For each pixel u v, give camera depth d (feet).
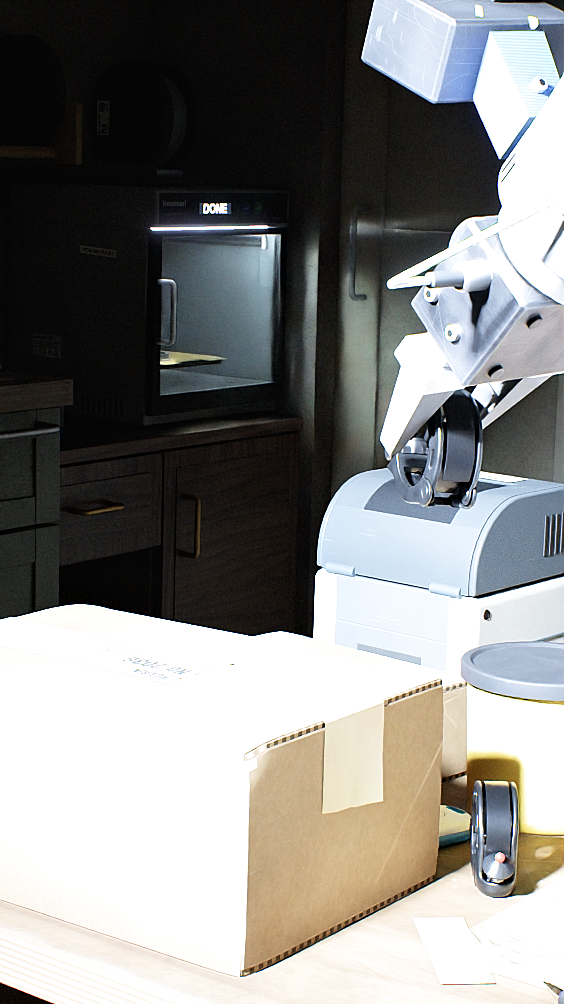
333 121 11.741
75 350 11.313
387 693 3.075
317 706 2.985
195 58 12.203
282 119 11.844
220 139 12.157
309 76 11.683
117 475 10.725
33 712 3.011
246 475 11.589
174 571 11.198
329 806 2.952
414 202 11.574
